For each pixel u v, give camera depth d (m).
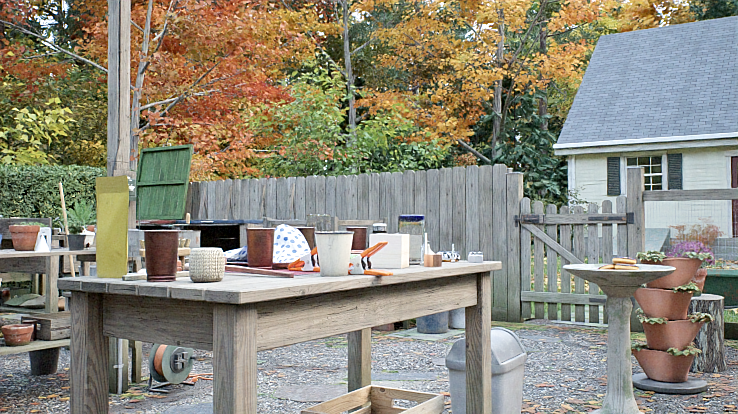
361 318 1.767
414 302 1.978
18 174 8.655
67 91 24.549
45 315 4.273
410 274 1.869
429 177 7.376
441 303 2.106
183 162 9.188
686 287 3.946
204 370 4.680
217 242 8.101
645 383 4.079
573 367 4.726
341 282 1.620
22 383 4.306
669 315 4.069
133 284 1.530
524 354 3.005
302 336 1.578
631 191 6.251
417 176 7.457
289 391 4.055
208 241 7.989
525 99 31.651
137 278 1.614
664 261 4.040
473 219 7.090
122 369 4.076
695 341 4.582
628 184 6.267
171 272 1.573
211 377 4.463
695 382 4.091
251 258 1.857
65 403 3.844
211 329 1.476
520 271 6.837
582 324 6.681
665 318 4.042
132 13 20.110
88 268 4.624
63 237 5.801
